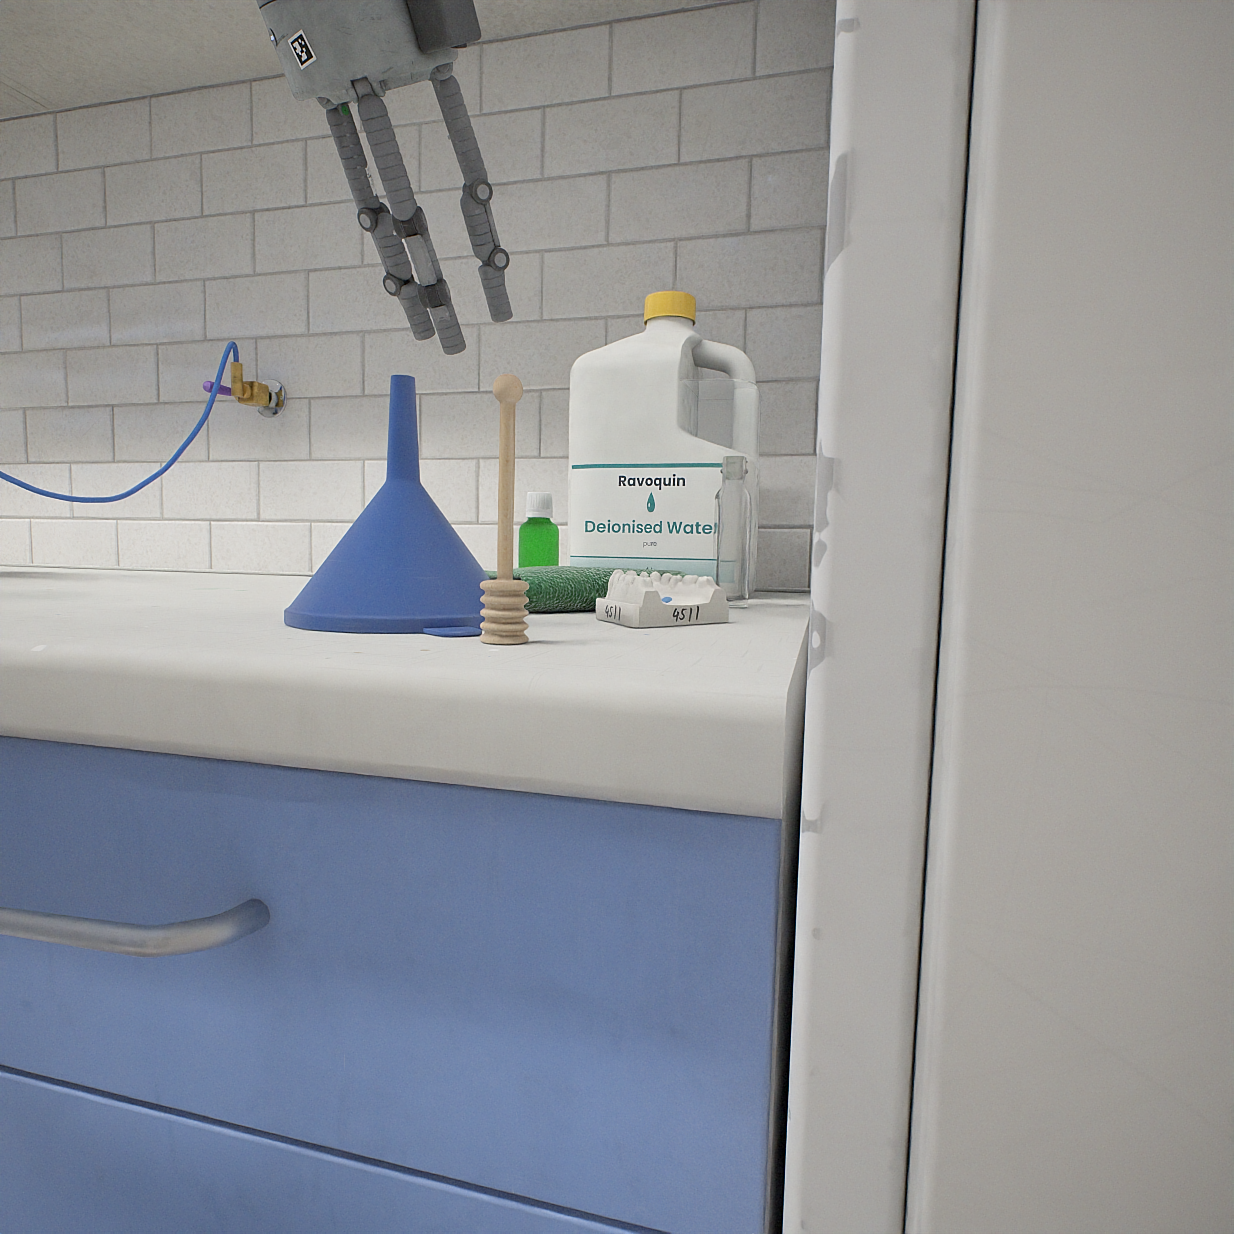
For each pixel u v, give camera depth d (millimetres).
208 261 974
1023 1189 68
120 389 1026
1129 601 62
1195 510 60
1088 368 61
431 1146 291
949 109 68
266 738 265
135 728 280
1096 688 63
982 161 63
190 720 273
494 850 274
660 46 810
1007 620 65
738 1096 258
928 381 70
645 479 670
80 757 320
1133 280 60
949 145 68
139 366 1015
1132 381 61
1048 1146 67
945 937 68
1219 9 57
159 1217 330
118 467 1037
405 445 390
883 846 75
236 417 982
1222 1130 63
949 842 67
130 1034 326
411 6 407
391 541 371
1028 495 63
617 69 824
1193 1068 64
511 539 321
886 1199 77
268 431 972
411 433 391
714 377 824
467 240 883
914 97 68
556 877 269
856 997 76
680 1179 266
